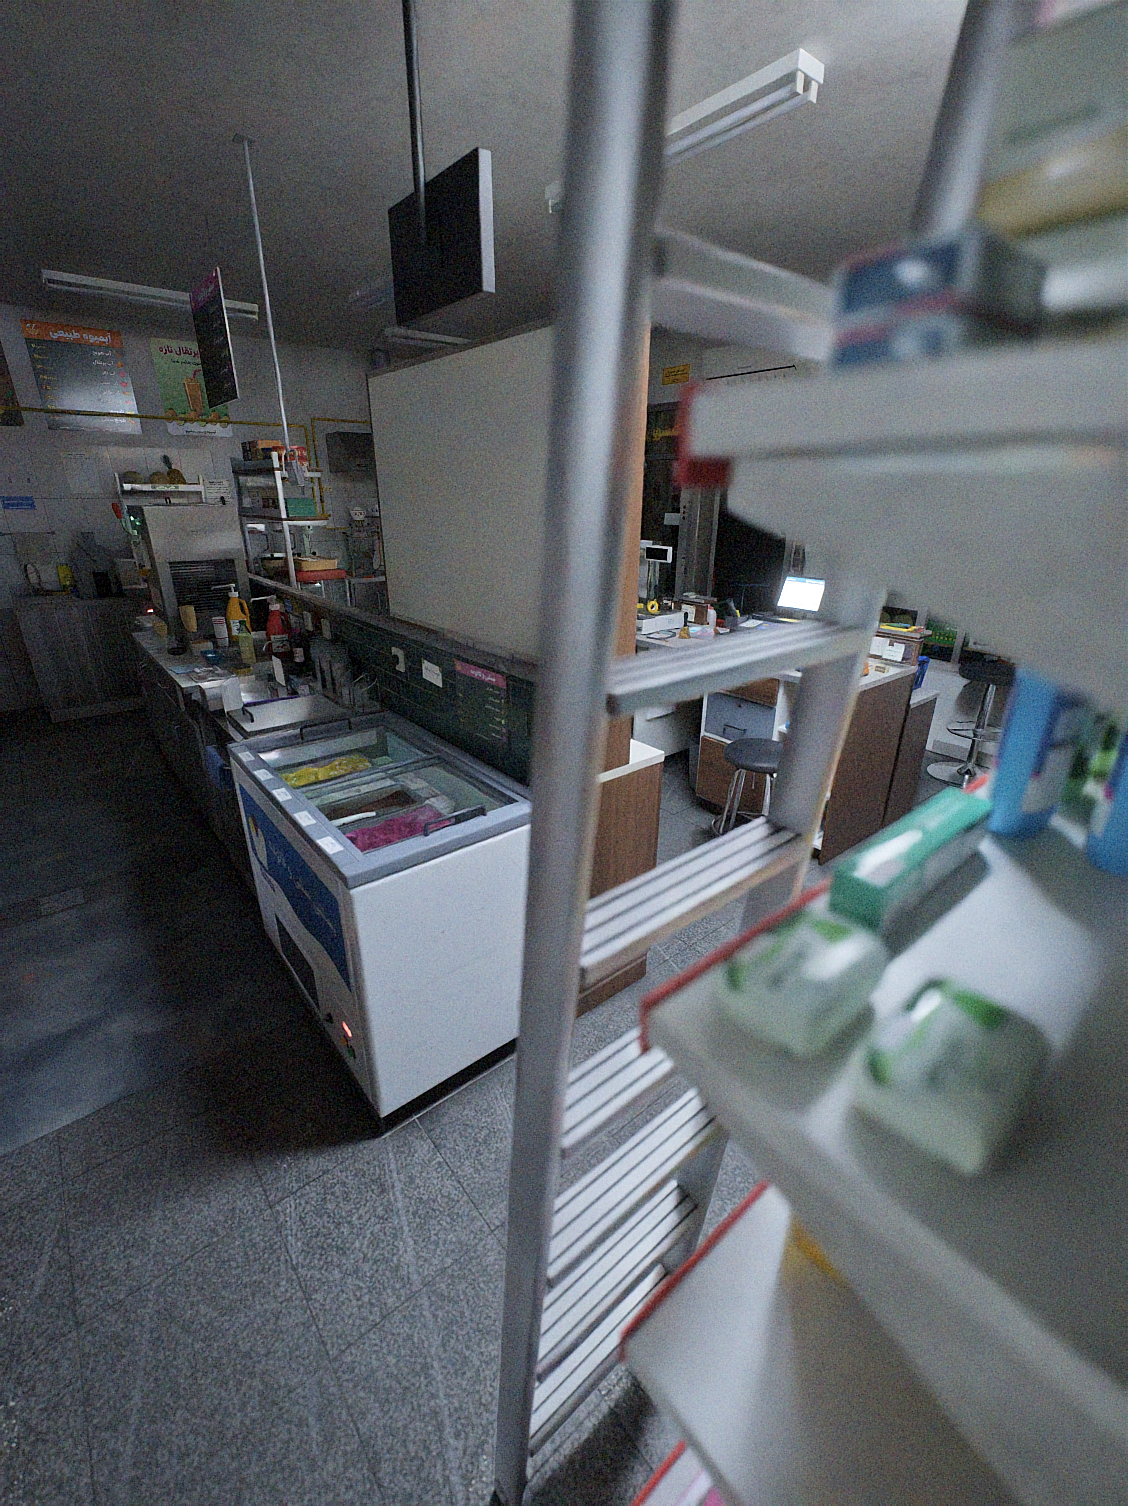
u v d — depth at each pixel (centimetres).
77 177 272.1
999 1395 25.7
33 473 494.8
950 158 52.1
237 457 576.3
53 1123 184.4
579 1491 117.4
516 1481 104.6
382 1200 165.3
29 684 530.6
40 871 305.6
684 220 312.1
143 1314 142.3
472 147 246.7
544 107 220.7
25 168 264.7
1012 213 28.8
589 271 35.2
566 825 49.4
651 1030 35.7
